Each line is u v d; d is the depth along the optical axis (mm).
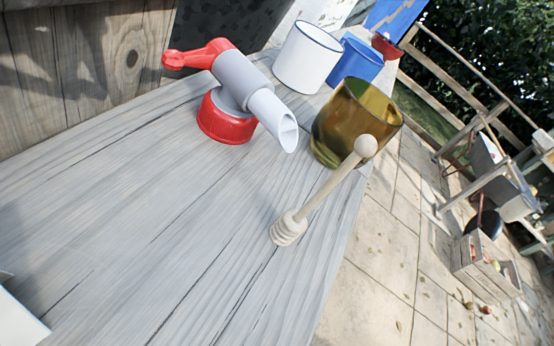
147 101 233
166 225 170
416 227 1819
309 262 203
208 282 159
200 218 185
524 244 2734
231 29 481
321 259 209
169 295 144
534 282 2247
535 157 2228
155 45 249
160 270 150
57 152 162
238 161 237
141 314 130
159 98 242
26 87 156
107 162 177
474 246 1623
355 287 1255
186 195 192
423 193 2196
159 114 229
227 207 202
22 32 132
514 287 1457
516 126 4135
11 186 134
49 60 160
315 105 370
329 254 216
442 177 2610
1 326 80
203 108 232
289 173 257
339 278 1250
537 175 2492
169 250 161
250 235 195
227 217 196
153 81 287
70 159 164
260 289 171
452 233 2021
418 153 2713
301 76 350
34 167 148
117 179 173
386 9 1047
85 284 126
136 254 149
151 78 280
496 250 1710
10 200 130
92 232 144
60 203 144
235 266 174
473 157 2274
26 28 133
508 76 3457
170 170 199
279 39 887
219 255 174
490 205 2909
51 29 147
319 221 235
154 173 190
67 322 111
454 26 3801
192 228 178
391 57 757
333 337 1036
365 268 1362
